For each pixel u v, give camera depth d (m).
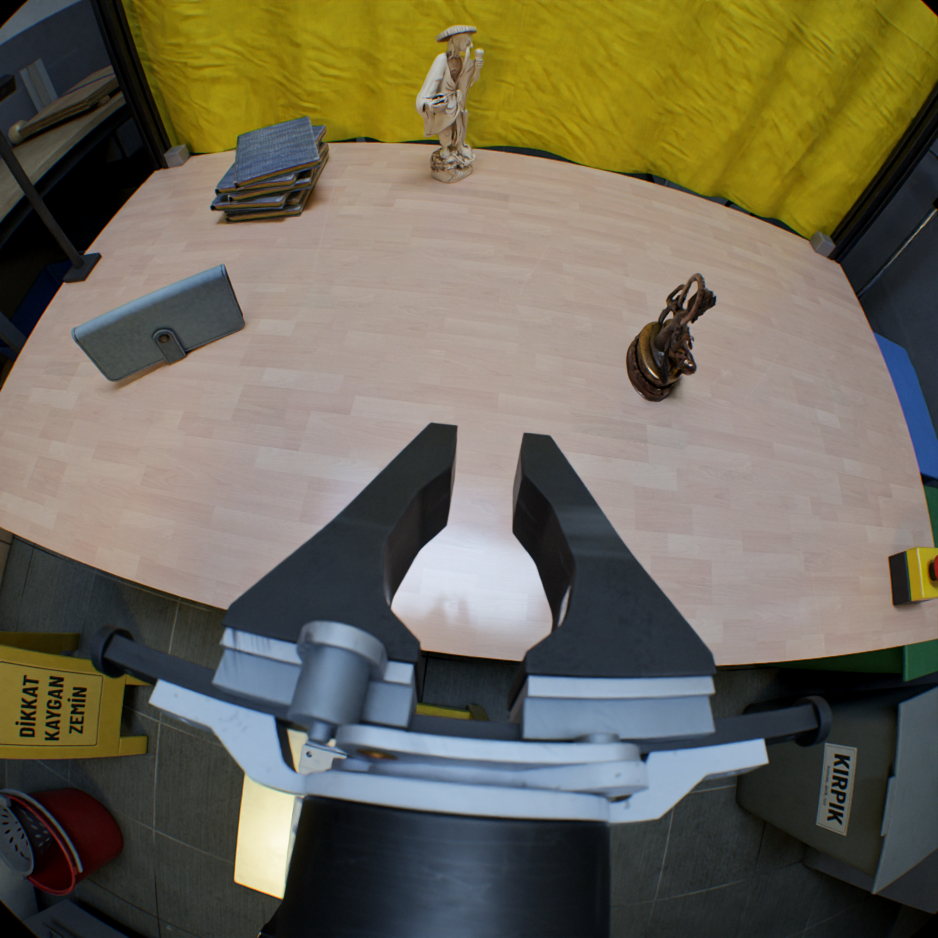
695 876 0.746
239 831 0.420
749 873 0.734
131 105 0.470
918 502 0.443
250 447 0.406
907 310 0.810
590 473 0.421
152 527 0.364
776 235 0.651
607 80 0.499
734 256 0.595
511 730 0.074
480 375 0.456
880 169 0.451
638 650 0.080
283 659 0.073
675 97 0.515
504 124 0.623
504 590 0.371
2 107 0.522
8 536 0.928
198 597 0.344
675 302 0.402
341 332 0.467
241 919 0.622
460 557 0.380
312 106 0.577
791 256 0.628
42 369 0.427
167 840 0.690
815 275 0.617
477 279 0.513
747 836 0.789
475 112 0.588
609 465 0.426
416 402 0.438
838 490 0.437
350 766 0.077
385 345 0.464
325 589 0.086
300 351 0.454
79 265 0.488
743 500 0.422
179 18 0.361
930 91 0.269
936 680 0.579
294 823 0.427
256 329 0.464
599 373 0.469
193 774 0.788
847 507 0.429
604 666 0.077
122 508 0.368
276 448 0.408
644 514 0.408
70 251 0.457
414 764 0.059
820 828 0.512
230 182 0.486
